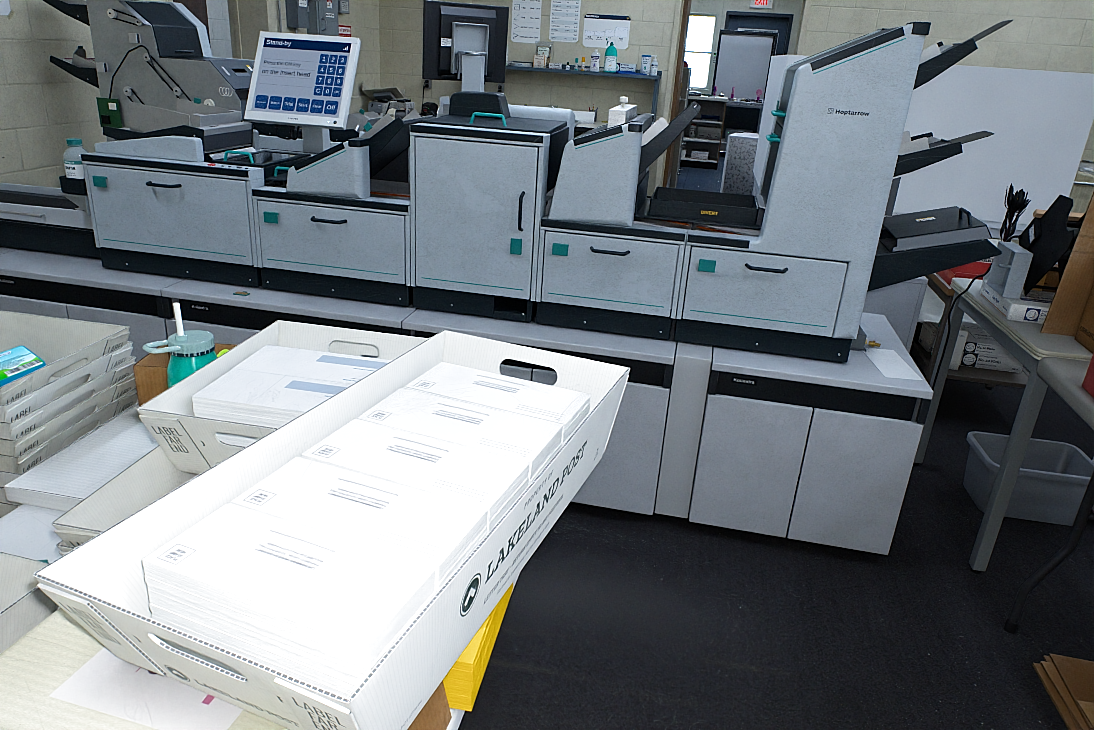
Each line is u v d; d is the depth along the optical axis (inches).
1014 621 82.14
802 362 88.49
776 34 444.17
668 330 91.60
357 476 31.02
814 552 94.29
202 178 96.81
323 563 25.78
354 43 106.36
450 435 34.76
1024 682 76.03
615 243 88.62
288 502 29.00
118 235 102.47
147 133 100.57
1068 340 84.25
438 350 44.56
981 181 141.30
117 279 101.75
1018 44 254.89
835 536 91.33
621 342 91.03
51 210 107.16
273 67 108.08
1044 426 132.98
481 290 94.25
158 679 25.73
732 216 89.54
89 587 24.88
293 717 22.78
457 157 88.92
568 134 100.64
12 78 145.98
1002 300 92.19
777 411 87.26
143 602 26.90
